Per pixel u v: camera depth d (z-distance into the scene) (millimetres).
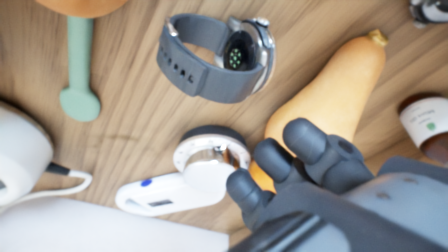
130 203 377
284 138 108
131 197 345
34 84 225
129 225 413
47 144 261
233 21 172
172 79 140
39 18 183
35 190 363
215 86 137
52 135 276
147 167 320
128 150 295
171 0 172
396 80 218
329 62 190
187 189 327
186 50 133
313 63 206
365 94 182
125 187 346
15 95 235
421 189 52
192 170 248
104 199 384
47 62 209
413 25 184
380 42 173
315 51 199
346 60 177
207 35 184
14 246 338
